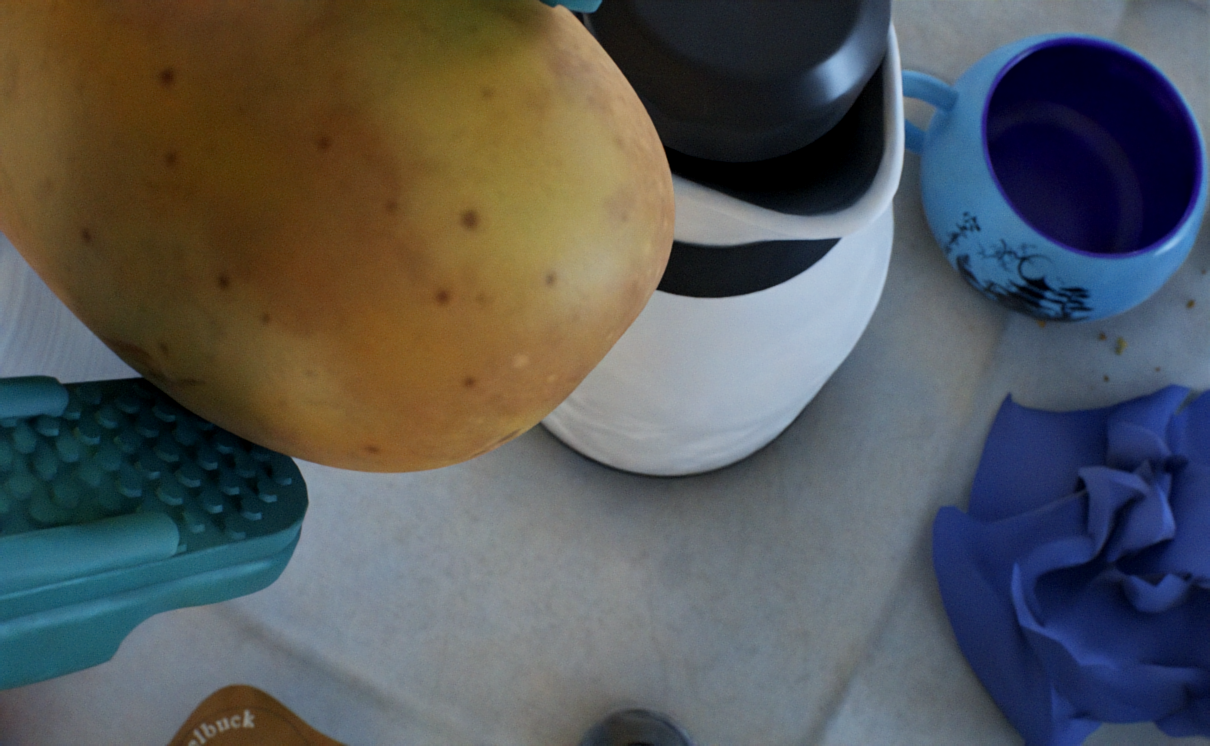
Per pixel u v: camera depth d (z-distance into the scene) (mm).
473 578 449
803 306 321
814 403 470
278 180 111
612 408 358
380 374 117
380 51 112
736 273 297
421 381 117
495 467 459
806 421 468
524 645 445
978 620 439
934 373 475
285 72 111
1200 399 475
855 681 446
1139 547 419
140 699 433
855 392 472
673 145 253
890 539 459
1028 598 423
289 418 122
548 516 456
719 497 460
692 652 447
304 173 111
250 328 116
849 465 465
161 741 430
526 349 119
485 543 453
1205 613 429
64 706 431
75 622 112
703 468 441
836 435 467
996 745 443
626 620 449
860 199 259
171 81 112
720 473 462
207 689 435
